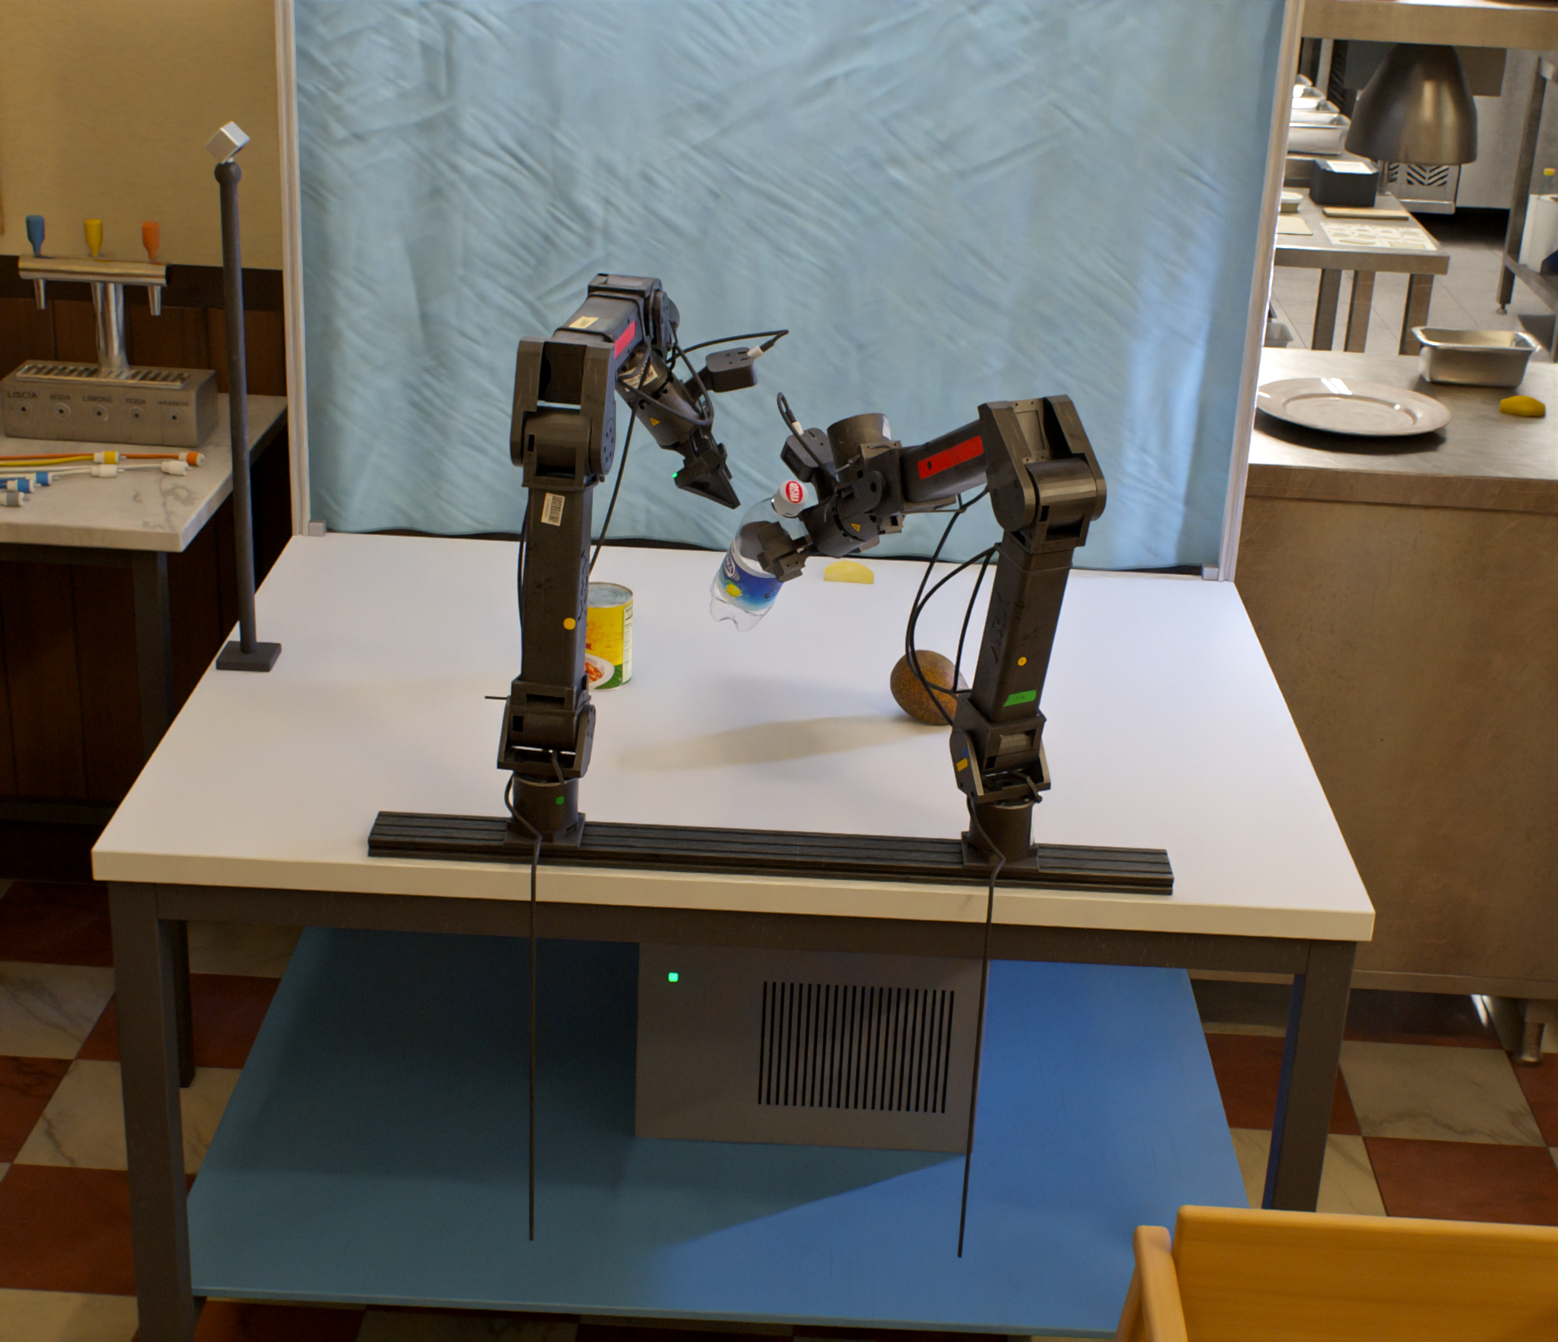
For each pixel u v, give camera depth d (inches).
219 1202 104.09
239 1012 136.28
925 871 89.11
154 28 129.57
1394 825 130.63
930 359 118.80
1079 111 114.22
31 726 145.52
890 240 116.17
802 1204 106.00
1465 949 133.34
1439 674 127.22
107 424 126.33
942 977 106.79
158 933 90.53
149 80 130.63
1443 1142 129.84
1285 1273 69.23
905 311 117.47
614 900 89.21
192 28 129.50
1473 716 128.06
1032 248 116.52
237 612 138.31
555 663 87.55
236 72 130.31
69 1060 130.86
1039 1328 98.89
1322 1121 92.89
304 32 113.25
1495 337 140.33
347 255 116.75
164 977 91.74
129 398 125.75
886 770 98.48
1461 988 134.28
